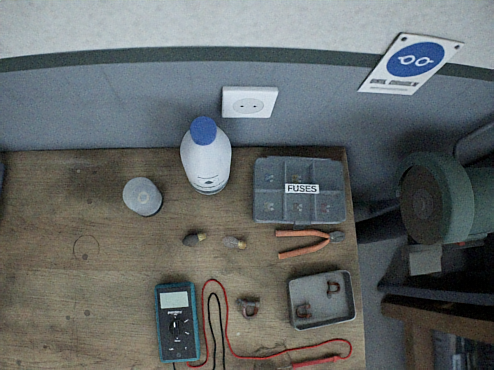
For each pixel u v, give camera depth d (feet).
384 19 1.024
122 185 2.067
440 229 1.458
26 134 1.822
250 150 2.212
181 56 1.213
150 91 1.458
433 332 3.732
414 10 0.969
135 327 1.812
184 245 1.988
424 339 3.741
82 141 1.999
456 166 1.457
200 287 1.920
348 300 1.927
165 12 0.979
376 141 2.212
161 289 1.801
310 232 2.036
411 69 1.300
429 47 1.141
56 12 0.914
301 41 1.155
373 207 4.905
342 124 1.911
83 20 0.970
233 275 1.958
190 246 1.944
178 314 1.767
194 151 1.494
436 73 1.341
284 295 1.944
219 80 1.401
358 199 4.500
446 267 4.866
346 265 2.029
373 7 0.970
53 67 1.197
